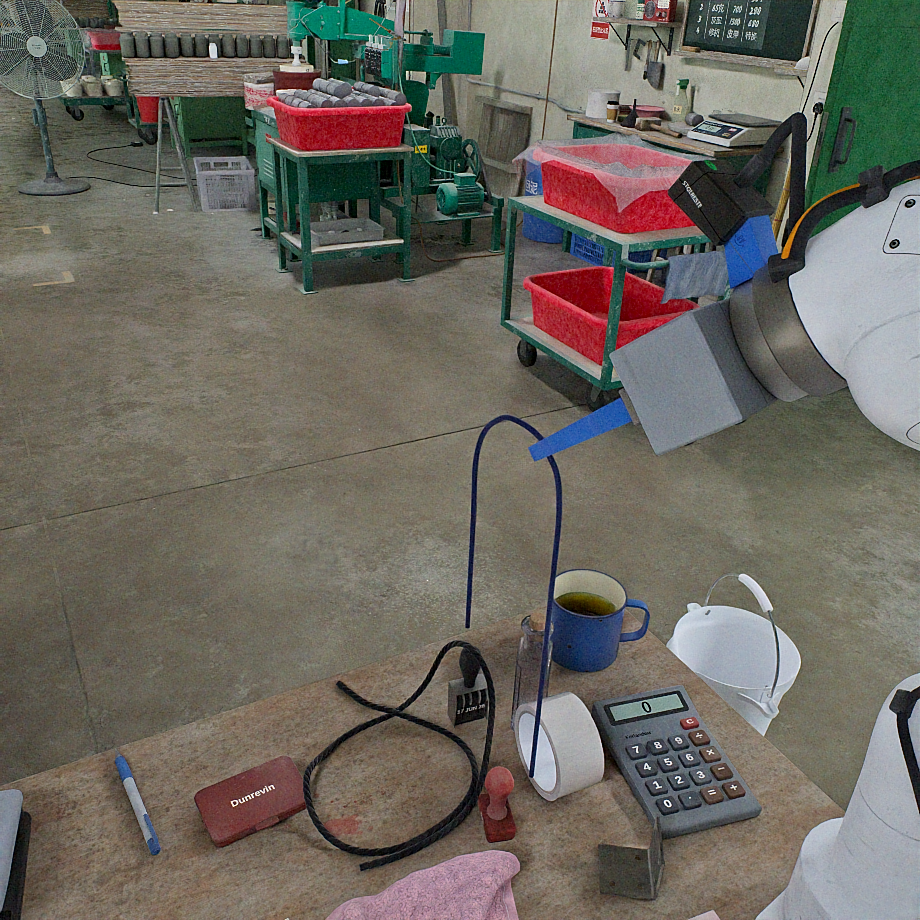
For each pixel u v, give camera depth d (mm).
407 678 1003
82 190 6303
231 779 850
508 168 6258
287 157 4361
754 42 4320
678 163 3315
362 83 4506
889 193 405
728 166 477
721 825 843
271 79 4940
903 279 384
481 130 6670
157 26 5743
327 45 10396
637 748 897
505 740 927
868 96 3020
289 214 4879
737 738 942
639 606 1019
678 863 805
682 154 4338
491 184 6614
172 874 776
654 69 4946
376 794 860
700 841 827
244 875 777
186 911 746
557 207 3364
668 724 933
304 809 838
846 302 406
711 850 818
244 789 840
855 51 2914
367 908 734
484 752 878
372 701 969
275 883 772
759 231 457
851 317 404
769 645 1891
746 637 1928
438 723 944
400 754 905
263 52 5737
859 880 678
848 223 415
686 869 800
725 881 791
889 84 3031
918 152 3226
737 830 839
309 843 809
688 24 4674
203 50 5599
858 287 401
